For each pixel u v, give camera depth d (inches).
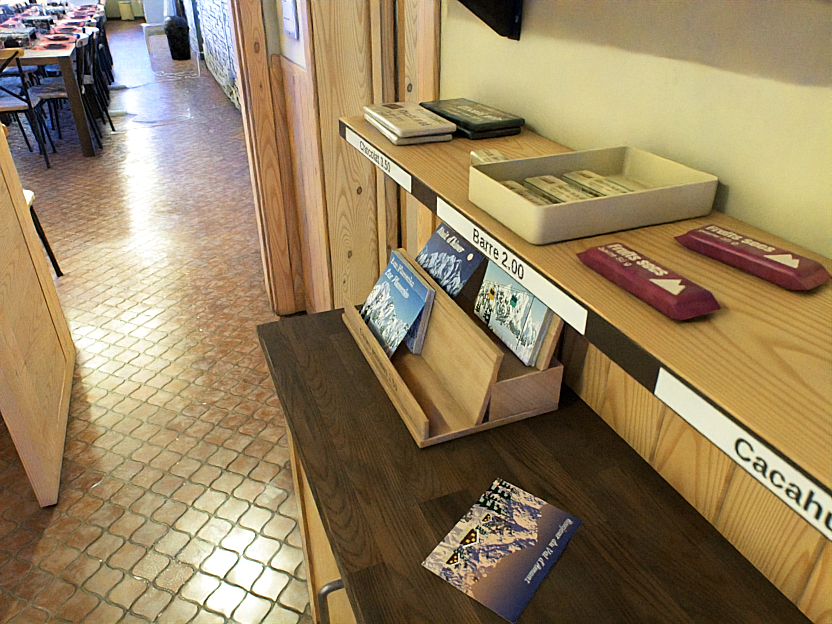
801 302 16.67
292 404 33.02
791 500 11.58
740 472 23.97
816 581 21.68
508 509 26.63
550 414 32.25
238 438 82.10
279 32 89.08
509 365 31.18
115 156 199.26
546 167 24.37
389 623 22.14
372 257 87.91
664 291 15.93
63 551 66.51
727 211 22.42
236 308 112.60
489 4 31.67
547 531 25.61
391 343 35.88
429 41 41.75
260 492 73.81
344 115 77.17
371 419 31.93
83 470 77.03
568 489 27.70
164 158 197.16
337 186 81.08
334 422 31.73
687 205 21.51
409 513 26.52
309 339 38.64
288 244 104.86
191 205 159.75
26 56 182.72
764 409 12.73
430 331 35.32
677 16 22.86
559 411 32.46
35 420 70.06
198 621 59.45
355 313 38.14
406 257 38.71
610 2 25.94
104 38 368.78
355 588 23.37
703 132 22.75
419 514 26.47
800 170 19.54
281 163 98.15
